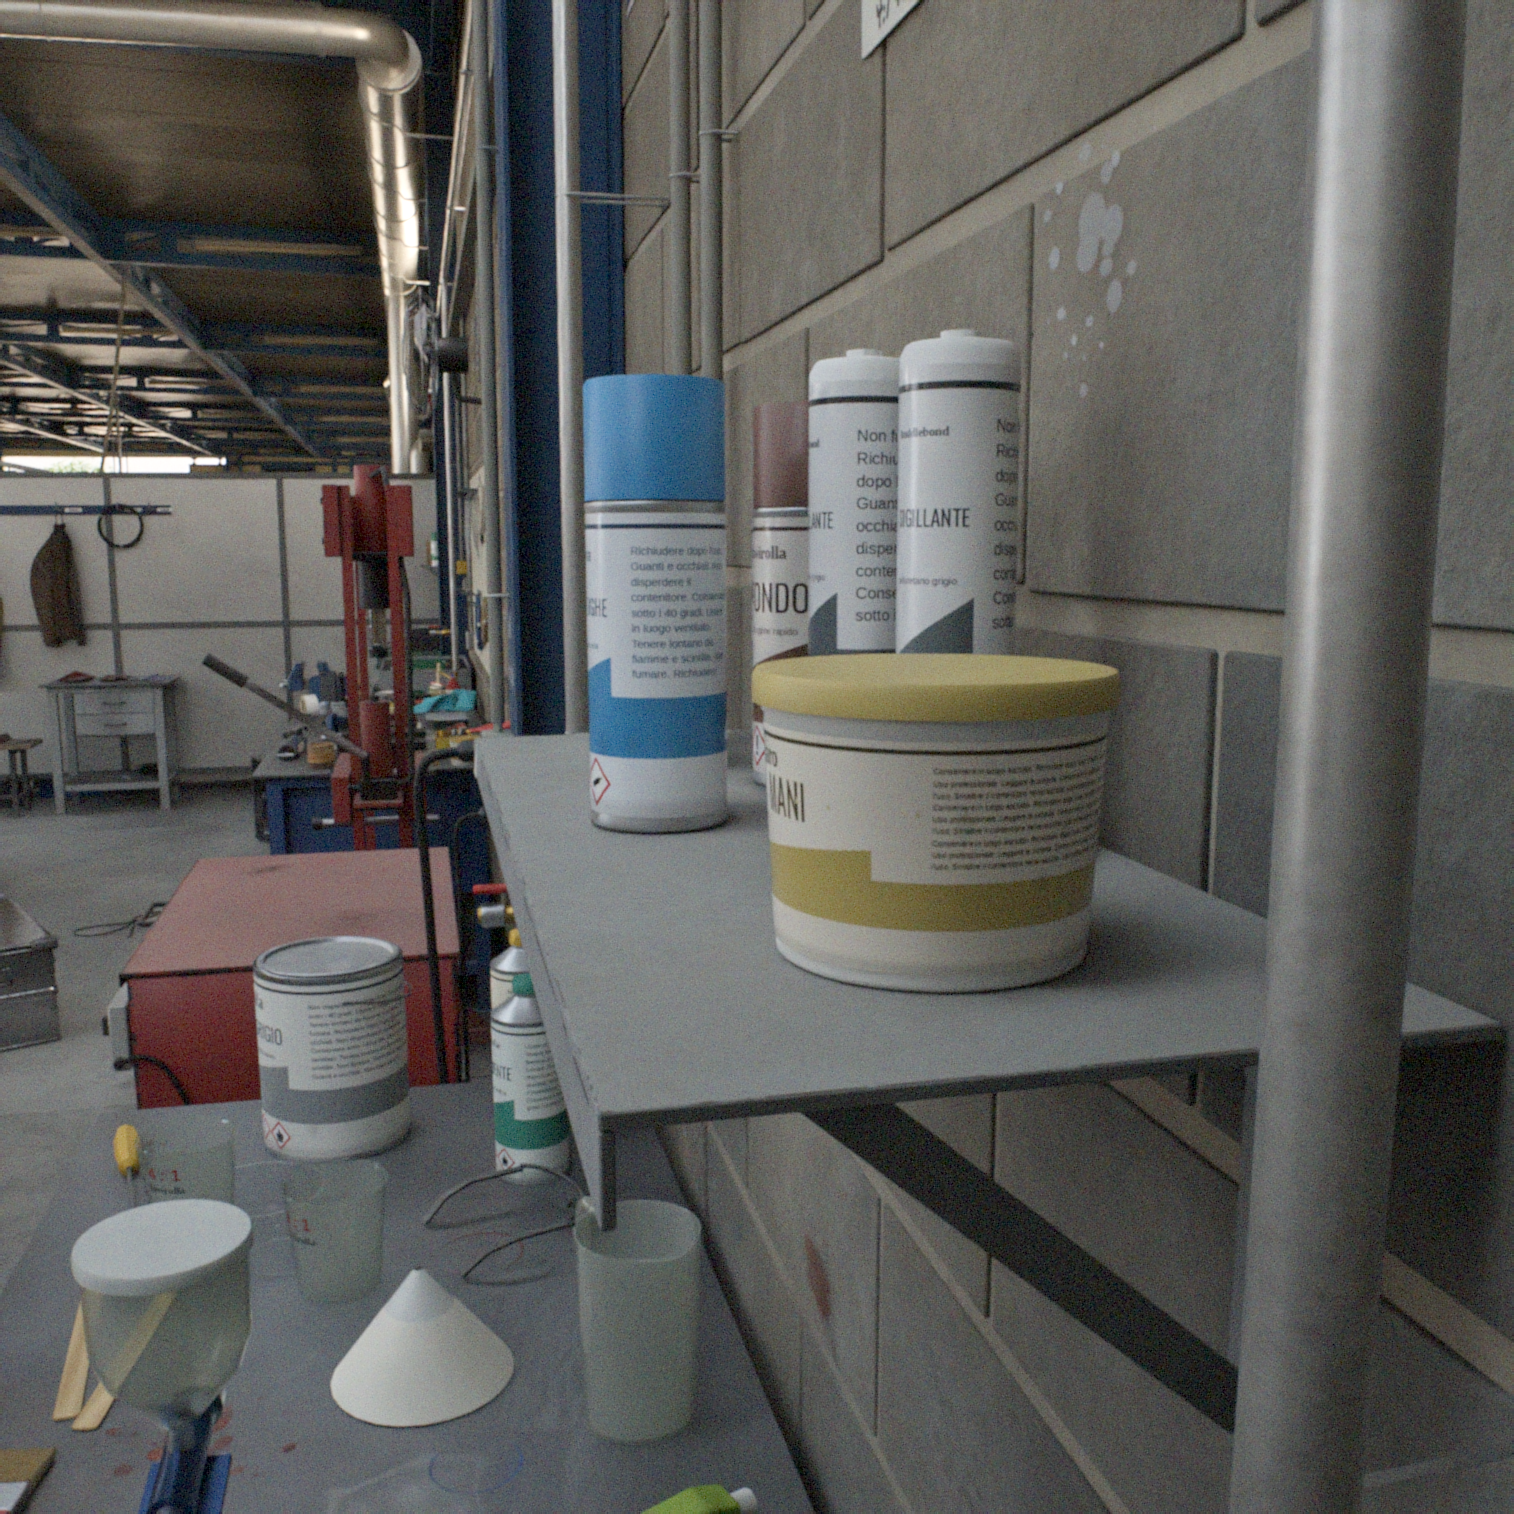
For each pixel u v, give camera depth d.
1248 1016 0.392
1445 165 0.250
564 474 1.593
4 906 5.035
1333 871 0.271
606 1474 1.113
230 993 2.437
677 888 0.539
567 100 1.529
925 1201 0.460
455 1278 1.414
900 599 0.581
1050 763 0.405
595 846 0.614
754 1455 1.137
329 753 4.768
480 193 1.892
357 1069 1.674
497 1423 1.178
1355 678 0.264
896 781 0.400
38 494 8.810
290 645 9.305
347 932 2.639
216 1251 0.810
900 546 0.579
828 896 0.419
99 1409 1.185
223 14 6.215
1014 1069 0.353
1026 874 0.408
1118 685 0.425
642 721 0.630
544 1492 1.090
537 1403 1.206
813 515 0.631
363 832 3.671
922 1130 0.456
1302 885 0.275
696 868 0.573
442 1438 1.157
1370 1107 0.277
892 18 0.831
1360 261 0.254
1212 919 0.494
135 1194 1.593
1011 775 0.400
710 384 0.620
